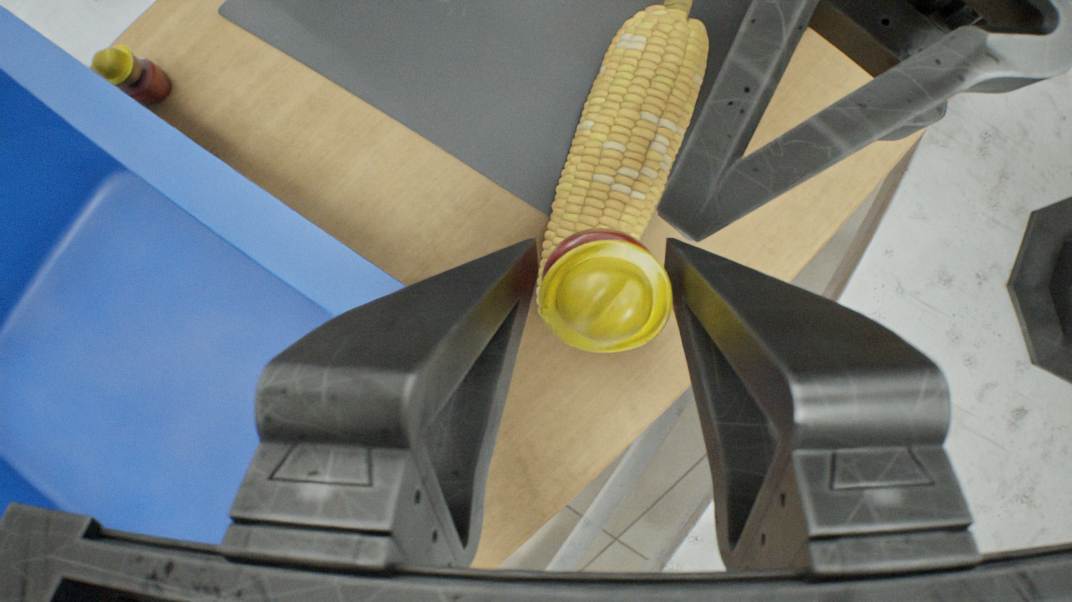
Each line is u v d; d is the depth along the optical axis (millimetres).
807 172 104
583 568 1010
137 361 313
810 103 325
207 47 316
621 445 324
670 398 325
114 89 169
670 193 116
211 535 315
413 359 80
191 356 313
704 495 520
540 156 321
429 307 99
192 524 314
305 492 71
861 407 70
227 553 66
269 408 76
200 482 314
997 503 505
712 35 322
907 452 71
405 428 74
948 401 70
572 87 321
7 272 289
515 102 320
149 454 313
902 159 524
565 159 321
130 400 313
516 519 323
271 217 171
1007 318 503
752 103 102
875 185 327
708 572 65
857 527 63
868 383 71
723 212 113
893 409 70
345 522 68
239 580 63
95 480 313
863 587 59
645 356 324
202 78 317
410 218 321
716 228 115
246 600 61
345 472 73
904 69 91
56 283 311
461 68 319
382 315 95
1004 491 505
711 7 322
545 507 324
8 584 60
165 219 312
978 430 504
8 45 167
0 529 67
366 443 76
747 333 87
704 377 117
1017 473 505
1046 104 503
